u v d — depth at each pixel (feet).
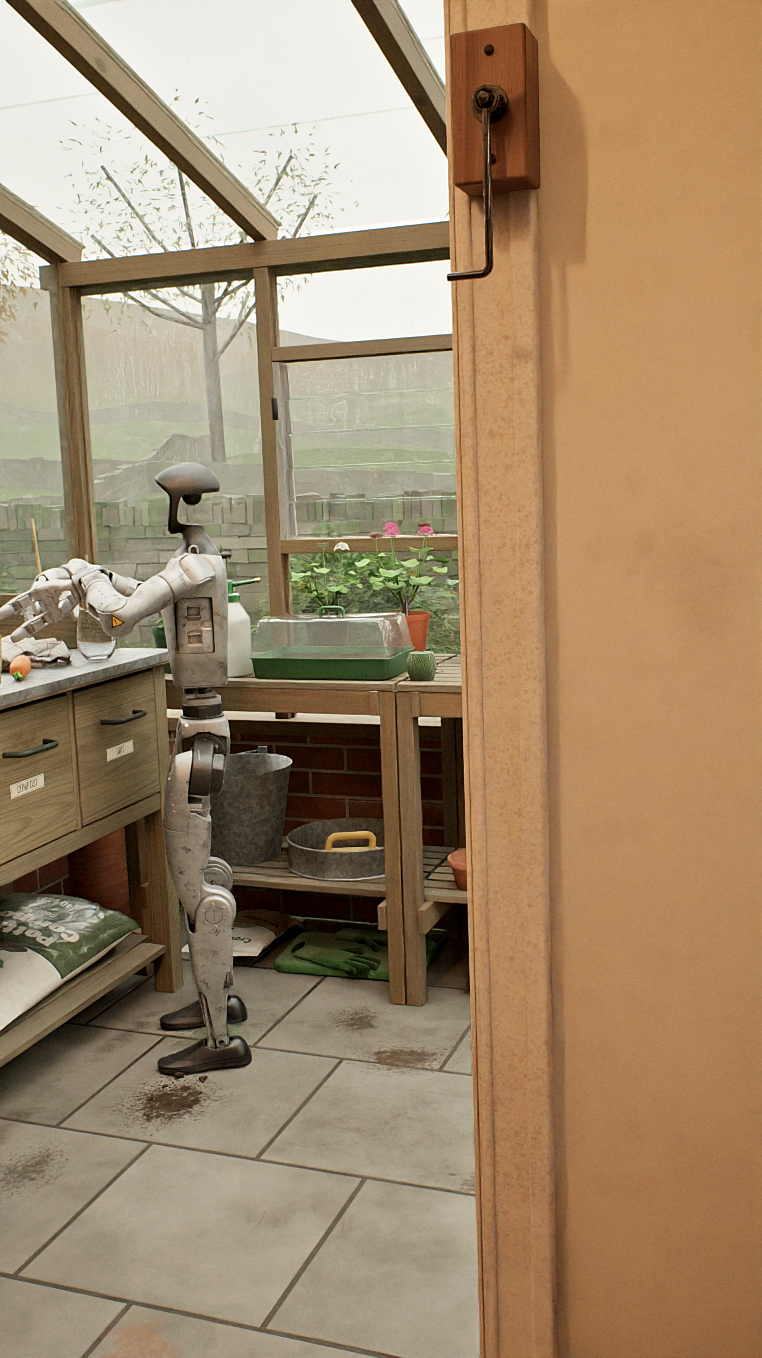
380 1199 7.475
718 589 2.985
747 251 2.853
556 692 3.155
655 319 2.943
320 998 10.459
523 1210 3.355
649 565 3.031
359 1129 8.301
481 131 2.843
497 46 2.804
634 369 2.976
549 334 3.031
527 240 2.956
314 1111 8.563
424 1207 7.375
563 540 3.093
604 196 2.941
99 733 9.540
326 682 10.052
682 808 3.091
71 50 8.774
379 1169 7.806
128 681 9.912
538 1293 3.352
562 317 3.014
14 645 9.411
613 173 2.927
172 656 9.009
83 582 8.686
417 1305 6.496
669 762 3.085
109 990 9.808
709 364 2.917
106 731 9.630
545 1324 3.358
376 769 11.961
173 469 8.952
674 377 2.948
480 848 3.231
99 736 9.541
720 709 3.025
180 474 8.919
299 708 10.167
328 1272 6.796
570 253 2.986
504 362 3.038
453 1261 6.852
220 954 9.082
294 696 10.167
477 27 2.944
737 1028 3.126
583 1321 3.387
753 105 2.805
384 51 8.597
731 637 2.991
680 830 3.101
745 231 2.849
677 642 3.036
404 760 9.931
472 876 3.272
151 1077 9.153
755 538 2.939
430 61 9.106
